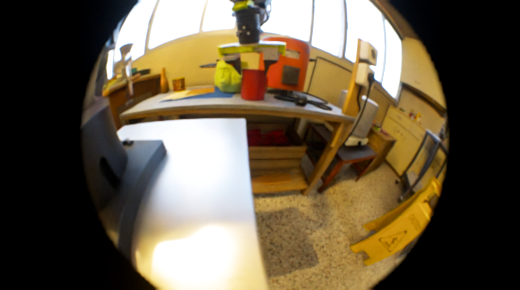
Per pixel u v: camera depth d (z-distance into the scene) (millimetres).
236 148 117
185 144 110
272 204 630
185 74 608
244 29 165
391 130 939
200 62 587
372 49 173
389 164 962
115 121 204
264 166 702
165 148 91
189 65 578
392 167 891
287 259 328
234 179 83
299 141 744
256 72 274
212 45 534
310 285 156
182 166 83
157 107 241
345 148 627
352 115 362
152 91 524
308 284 166
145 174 54
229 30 508
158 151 78
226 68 337
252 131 813
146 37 277
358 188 719
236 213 60
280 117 920
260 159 670
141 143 75
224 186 76
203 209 57
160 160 80
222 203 64
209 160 97
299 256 337
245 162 101
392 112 891
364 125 533
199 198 63
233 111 292
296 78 386
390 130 959
